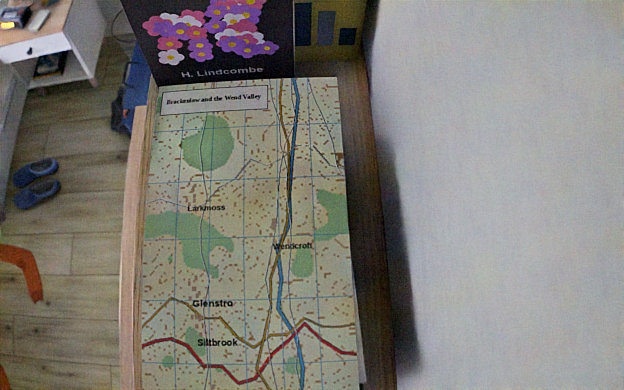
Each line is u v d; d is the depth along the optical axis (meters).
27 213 1.949
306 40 0.414
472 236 0.191
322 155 0.326
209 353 0.279
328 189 0.318
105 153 2.059
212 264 0.298
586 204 0.106
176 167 0.320
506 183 0.156
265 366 0.278
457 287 0.212
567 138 0.113
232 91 0.341
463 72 0.189
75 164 2.037
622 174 0.089
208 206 0.311
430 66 0.236
